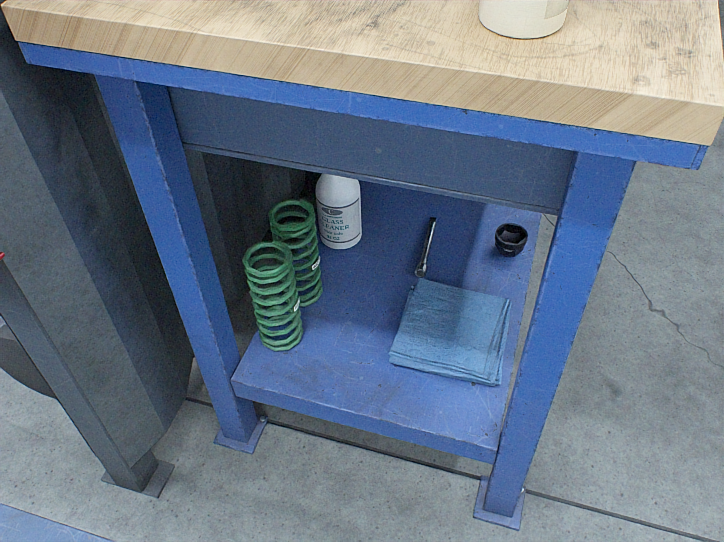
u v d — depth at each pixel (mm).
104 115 864
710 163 1773
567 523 1137
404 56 532
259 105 727
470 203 1363
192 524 1152
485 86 522
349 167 752
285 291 1099
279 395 1075
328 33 560
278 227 1047
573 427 1259
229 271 1283
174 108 768
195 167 1081
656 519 1138
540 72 511
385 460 1223
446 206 1358
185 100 754
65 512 1172
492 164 690
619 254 1557
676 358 1358
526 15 528
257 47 559
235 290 1327
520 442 955
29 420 1298
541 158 667
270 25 571
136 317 990
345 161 747
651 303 1456
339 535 1133
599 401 1295
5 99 668
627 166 581
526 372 833
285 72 569
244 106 734
